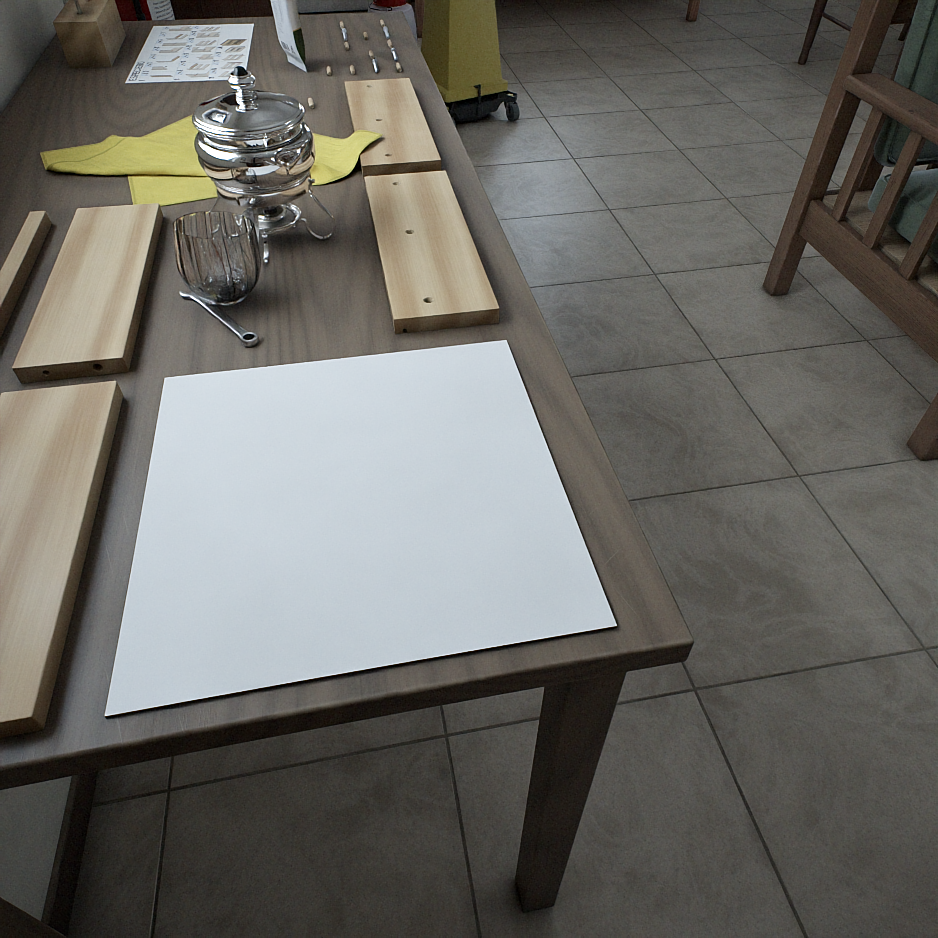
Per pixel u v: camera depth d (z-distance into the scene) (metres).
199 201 0.943
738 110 3.250
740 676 1.294
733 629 1.362
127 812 1.130
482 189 0.973
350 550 0.535
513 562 0.528
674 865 1.079
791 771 1.177
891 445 1.719
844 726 1.231
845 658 1.321
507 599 0.505
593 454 0.613
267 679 0.462
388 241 0.836
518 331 0.740
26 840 0.955
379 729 1.222
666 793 1.151
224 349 0.716
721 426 1.765
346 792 1.150
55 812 1.037
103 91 1.221
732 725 1.230
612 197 2.646
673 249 2.378
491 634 0.485
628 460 1.680
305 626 0.489
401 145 1.031
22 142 1.068
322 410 0.647
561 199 2.635
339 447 0.613
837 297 2.172
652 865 1.079
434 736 1.214
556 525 0.553
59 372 0.676
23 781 0.441
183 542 0.540
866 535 1.525
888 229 1.845
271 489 0.579
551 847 0.840
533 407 0.656
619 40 3.985
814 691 1.275
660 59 3.755
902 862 1.087
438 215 0.882
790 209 2.032
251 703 0.454
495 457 0.605
